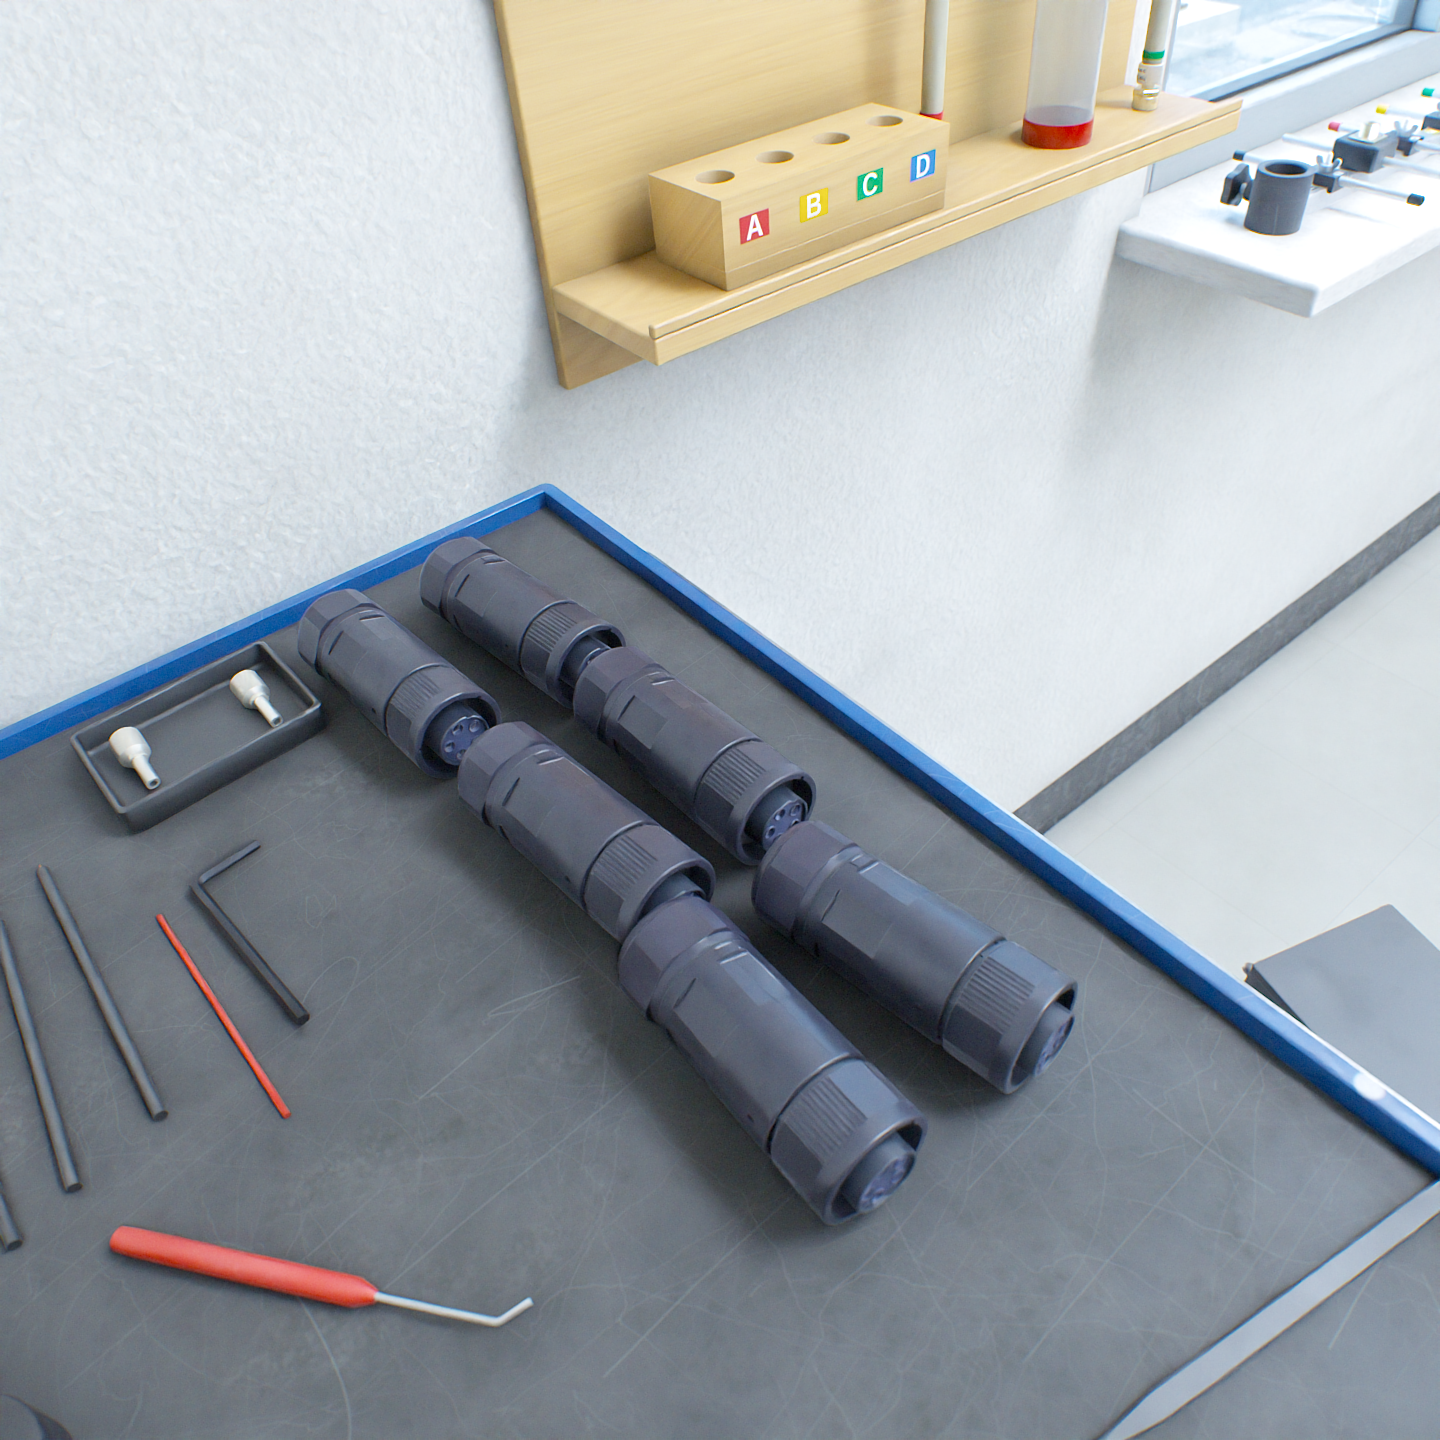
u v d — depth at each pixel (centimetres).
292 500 66.2
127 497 60.1
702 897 42.7
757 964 38.4
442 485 72.2
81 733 52.7
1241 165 100.5
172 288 56.2
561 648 51.0
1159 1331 32.8
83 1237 36.8
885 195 69.9
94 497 59.0
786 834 42.0
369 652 51.3
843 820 47.9
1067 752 159.0
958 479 107.8
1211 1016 40.1
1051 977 36.8
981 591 121.3
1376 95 125.0
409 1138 38.7
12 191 49.9
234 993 43.5
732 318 64.6
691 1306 34.2
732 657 56.0
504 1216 36.6
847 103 75.2
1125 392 118.8
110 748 53.7
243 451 62.9
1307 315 93.2
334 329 62.5
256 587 67.7
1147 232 101.4
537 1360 33.3
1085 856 163.9
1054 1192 36.0
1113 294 108.2
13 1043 42.4
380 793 50.8
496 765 45.6
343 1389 33.1
